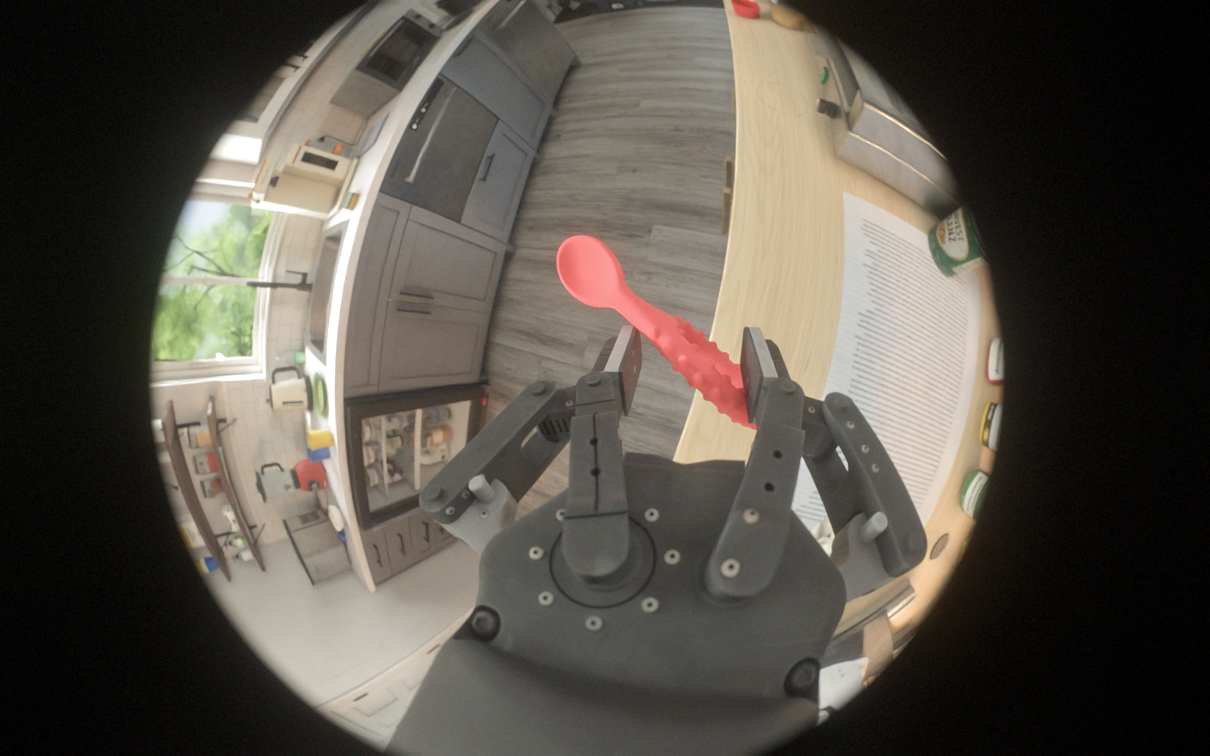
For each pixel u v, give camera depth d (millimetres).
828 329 229
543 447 103
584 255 139
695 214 1076
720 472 59
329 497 973
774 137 221
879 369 199
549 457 100
